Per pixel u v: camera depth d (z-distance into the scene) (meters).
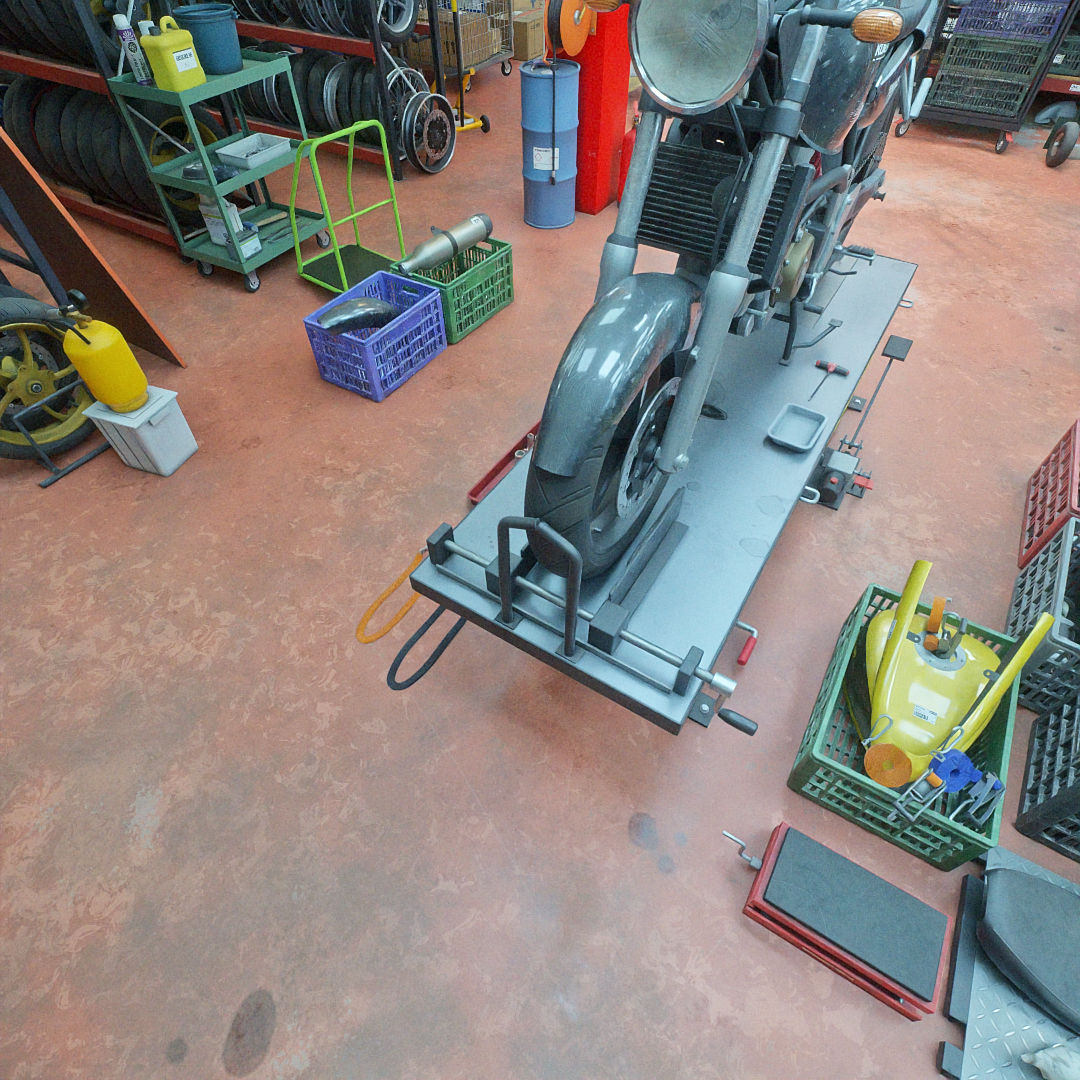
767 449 1.672
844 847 1.570
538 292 3.366
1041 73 4.175
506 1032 1.343
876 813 1.534
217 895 1.519
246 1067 1.311
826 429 1.722
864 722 1.619
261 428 2.659
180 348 3.061
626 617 1.236
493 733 1.774
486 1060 1.313
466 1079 1.294
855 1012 1.357
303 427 2.659
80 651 1.965
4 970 1.426
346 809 1.645
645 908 1.489
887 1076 1.289
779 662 1.908
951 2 1.681
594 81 3.469
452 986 1.396
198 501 2.383
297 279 3.492
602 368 0.959
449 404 2.748
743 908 1.487
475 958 1.429
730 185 1.072
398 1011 1.368
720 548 1.453
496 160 4.615
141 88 2.750
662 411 1.175
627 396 0.983
